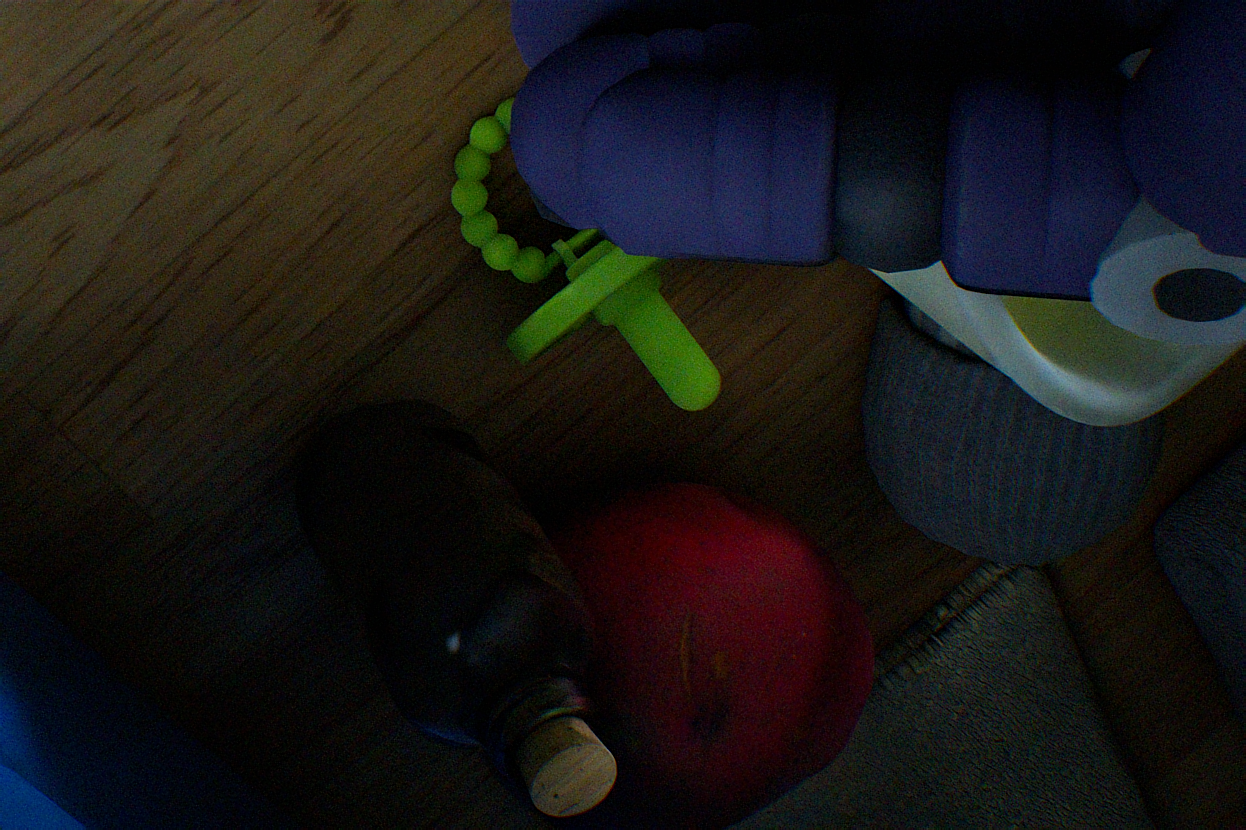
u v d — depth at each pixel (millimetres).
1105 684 488
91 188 350
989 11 125
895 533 441
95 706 340
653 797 356
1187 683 499
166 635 395
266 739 413
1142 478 383
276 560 394
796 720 362
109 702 354
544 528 387
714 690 355
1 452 367
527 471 403
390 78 357
